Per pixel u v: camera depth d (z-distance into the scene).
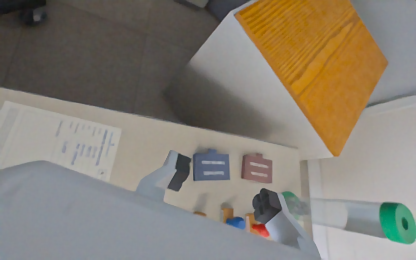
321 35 0.884
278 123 0.852
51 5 1.184
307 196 1.744
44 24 1.146
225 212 0.524
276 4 0.790
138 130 0.491
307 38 0.832
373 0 1.654
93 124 0.451
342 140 0.783
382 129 1.404
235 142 0.607
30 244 0.060
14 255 0.057
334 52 0.900
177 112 1.370
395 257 1.243
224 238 0.089
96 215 0.074
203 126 1.257
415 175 1.228
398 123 1.337
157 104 1.335
